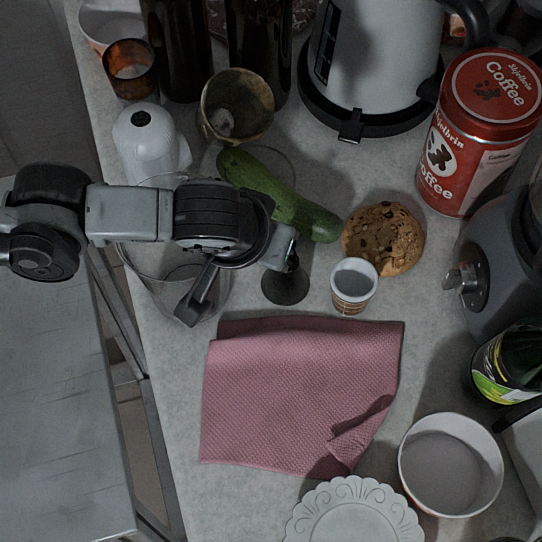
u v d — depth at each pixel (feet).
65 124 4.892
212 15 3.209
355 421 2.478
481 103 2.354
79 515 2.454
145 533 2.605
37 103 4.650
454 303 2.668
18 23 4.074
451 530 2.335
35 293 2.801
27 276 1.571
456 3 2.404
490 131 2.322
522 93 2.370
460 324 2.633
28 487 2.494
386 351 2.568
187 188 1.536
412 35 2.593
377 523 2.293
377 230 2.731
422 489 2.365
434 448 2.421
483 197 2.680
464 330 2.623
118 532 2.431
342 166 2.922
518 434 2.321
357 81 2.769
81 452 2.543
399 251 2.695
